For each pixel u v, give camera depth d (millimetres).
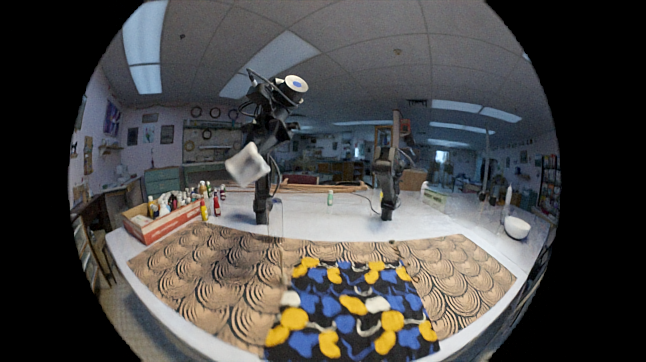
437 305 198
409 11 492
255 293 281
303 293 300
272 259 422
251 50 1264
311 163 6420
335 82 2246
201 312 179
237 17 671
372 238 571
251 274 344
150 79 956
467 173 6270
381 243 523
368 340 166
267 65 1678
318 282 339
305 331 196
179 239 410
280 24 890
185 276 260
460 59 739
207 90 2111
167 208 473
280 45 1250
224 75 1736
